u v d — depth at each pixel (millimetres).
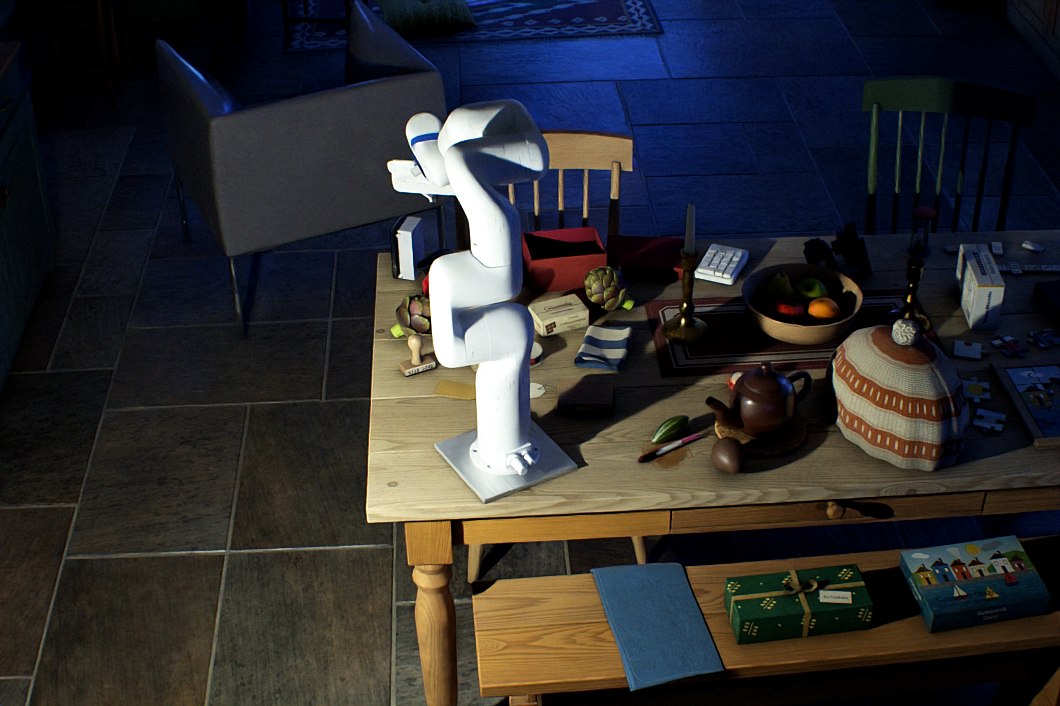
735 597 2882
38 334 4615
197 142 4335
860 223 5113
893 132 5691
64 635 3535
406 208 4565
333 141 4338
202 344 4555
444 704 3090
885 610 2937
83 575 3711
